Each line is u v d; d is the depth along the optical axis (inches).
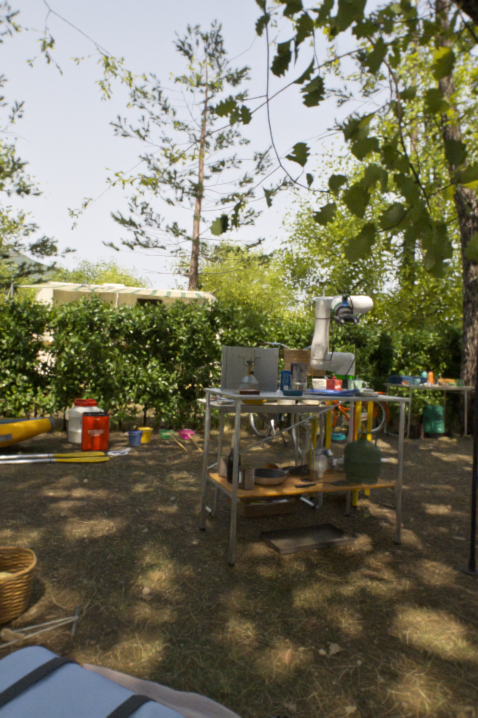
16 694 27.69
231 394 85.78
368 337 274.48
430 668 57.89
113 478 138.99
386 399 94.58
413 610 71.25
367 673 56.32
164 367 237.75
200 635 62.37
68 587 73.62
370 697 52.46
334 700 51.42
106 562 82.61
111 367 218.68
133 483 135.13
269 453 188.47
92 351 214.68
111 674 51.56
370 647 61.55
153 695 49.31
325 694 52.54
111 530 98.05
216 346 236.74
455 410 299.63
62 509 110.08
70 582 75.37
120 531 97.28
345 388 125.51
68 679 29.30
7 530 96.22
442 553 93.87
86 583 75.21
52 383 209.19
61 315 215.19
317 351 126.02
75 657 56.84
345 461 99.58
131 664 55.90
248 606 70.18
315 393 91.24
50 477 137.92
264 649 60.04
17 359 203.60
